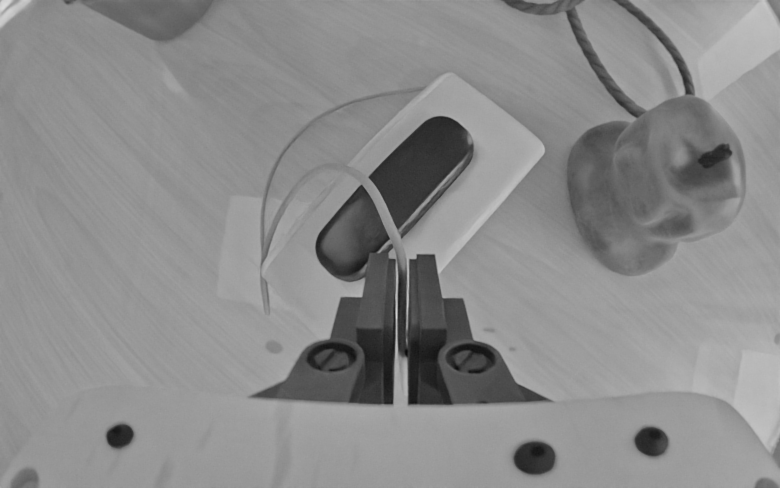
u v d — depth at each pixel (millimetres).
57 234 290
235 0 291
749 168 248
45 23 320
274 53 283
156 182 283
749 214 246
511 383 69
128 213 283
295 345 266
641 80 261
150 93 290
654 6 264
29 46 320
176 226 279
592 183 222
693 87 241
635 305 251
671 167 148
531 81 267
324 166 139
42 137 301
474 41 272
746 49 253
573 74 265
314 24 283
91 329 280
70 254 287
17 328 289
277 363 266
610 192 210
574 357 252
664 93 258
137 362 274
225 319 271
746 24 255
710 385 240
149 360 274
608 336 251
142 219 282
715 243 247
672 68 259
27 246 293
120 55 298
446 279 262
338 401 66
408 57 275
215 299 272
